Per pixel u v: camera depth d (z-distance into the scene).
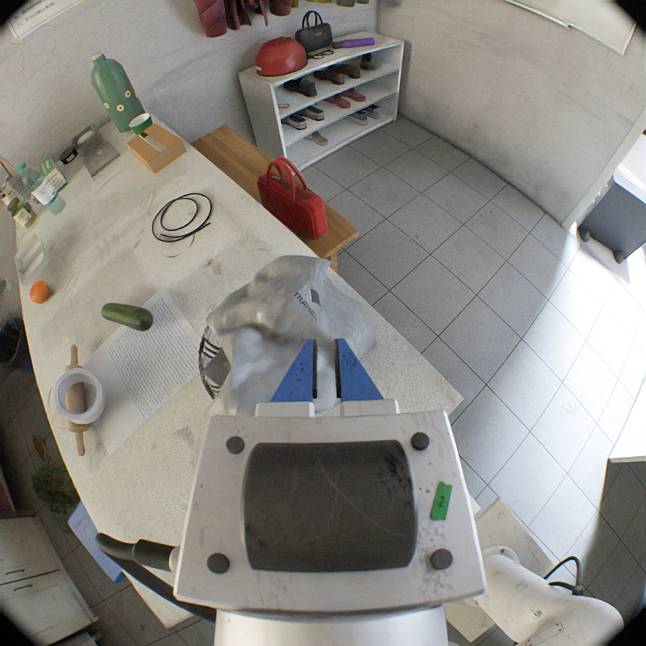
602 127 0.893
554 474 0.999
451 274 1.395
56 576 0.804
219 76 1.187
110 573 0.595
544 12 0.686
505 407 1.141
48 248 0.703
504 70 1.106
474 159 1.709
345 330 0.428
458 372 1.218
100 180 0.793
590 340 1.206
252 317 0.395
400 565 0.060
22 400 1.284
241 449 0.089
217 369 0.433
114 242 0.672
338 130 1.783
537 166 1.375
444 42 1.226
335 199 1.615
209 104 1.280
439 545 0.065
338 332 0.416
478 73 1.238
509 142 1.422
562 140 1.134
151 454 0.474
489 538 0.410
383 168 1.695
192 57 1.019
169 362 0.538
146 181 0.752
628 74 0.601
